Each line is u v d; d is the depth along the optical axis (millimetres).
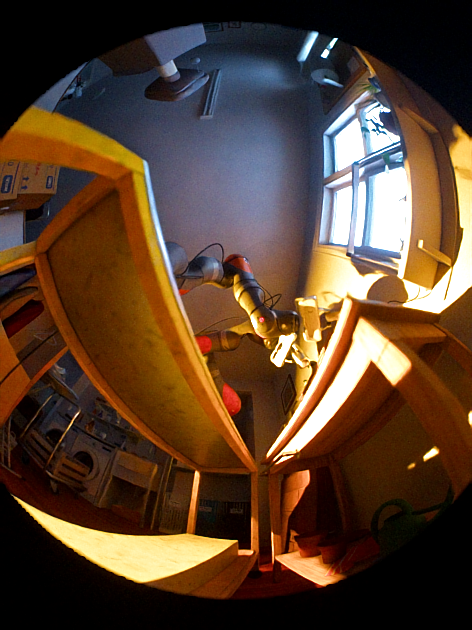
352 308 260
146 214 190
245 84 687
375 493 225
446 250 212
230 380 2452
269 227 1592
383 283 585
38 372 401
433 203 183
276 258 1728
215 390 357
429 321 267
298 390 1473
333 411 290
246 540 477
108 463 928
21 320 329
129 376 352
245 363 2339
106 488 638
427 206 196
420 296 366
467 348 125
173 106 858
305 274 1605
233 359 2312
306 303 600
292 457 419
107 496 605
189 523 333
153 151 1178
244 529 640
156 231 216
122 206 168
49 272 227
